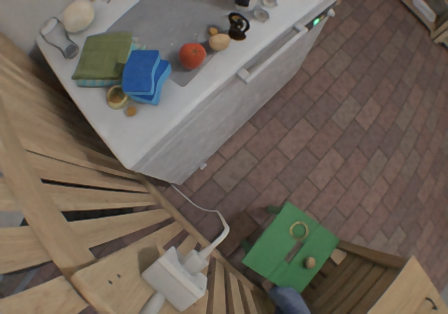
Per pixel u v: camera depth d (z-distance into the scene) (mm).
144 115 587
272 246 946
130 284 290
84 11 580
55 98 867
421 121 1486
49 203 302
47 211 282
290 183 1410
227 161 1437
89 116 588
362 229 1351
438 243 1302
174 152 778
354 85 1529
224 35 575
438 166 1419
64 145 615
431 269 1262
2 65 502
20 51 670
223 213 1380
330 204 1385
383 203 1381
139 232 1356
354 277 808
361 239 1339
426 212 1356
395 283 556
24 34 666
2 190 243
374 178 1411
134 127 581
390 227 1347
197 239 1114
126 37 620
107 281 252
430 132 1472
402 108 1504
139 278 325
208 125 846
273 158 1437
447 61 1617
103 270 266
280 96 1507
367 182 1407
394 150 1447
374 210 1375
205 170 1425
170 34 627
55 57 625
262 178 1416
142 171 672
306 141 1455
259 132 1465
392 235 1337
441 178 1401
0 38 530
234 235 1356
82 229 383
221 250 1340
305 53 1192
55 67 618
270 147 1449
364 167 1426
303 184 1408
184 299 324
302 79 1530
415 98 1521
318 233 953
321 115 1486
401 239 1327
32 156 398
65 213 669
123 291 261
